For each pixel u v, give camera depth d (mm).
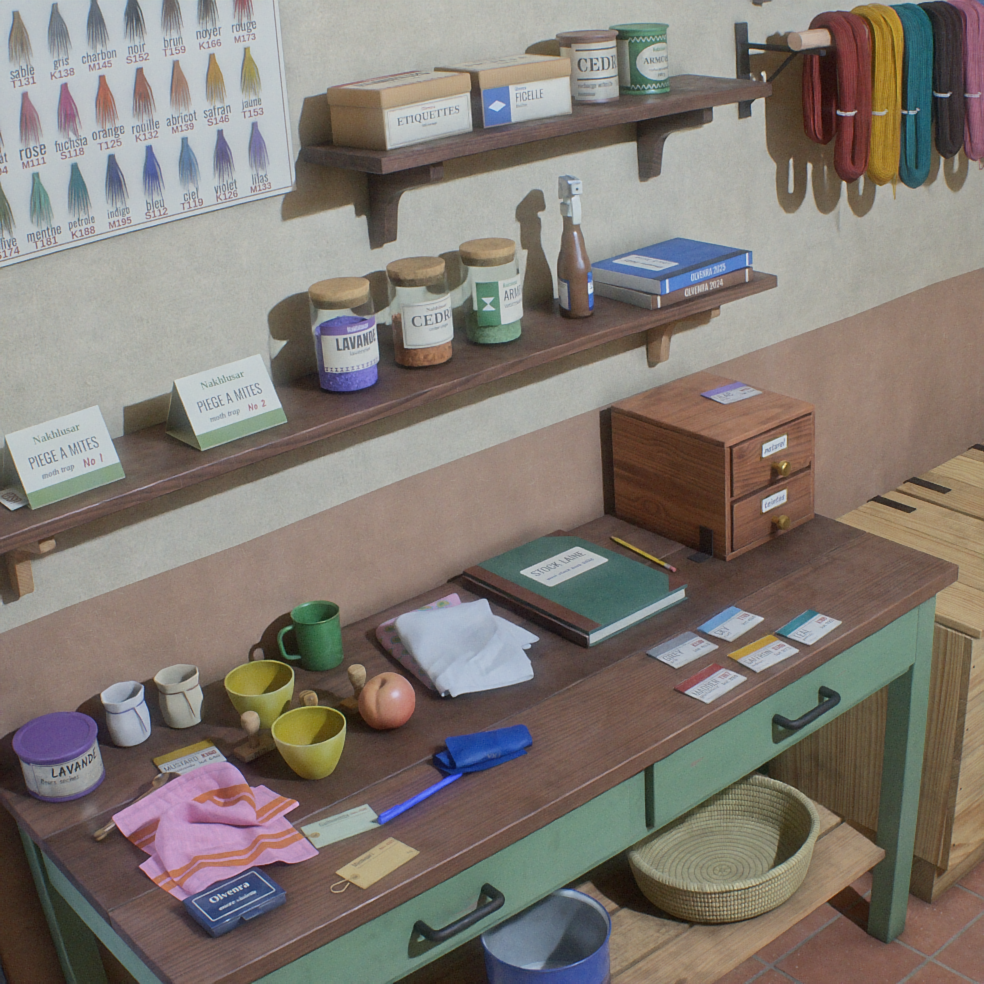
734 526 2444
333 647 2219
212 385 1957
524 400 2484
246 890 1714
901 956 2653
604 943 2211
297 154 2070
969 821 2717
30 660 2013
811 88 2531
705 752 2101
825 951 2694
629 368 2623
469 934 1884
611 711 2066
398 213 2213
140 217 1925
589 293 2325
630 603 2295
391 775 1960
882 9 2531
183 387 1934
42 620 2010
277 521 2228
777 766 3029
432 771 1961
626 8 2386
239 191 2012
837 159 2542
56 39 1769
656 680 2133
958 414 3389
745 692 2083
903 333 3151
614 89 2234
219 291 2053
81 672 2073
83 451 1840
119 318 1962
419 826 1848
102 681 2101
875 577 2369
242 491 2172
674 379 2707
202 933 1670
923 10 2592
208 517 2146
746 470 2424
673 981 2355
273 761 2007
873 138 2582
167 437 1986
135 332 1984
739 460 2405
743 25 2564
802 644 2192
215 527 2159
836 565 2419
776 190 2752
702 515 2473
